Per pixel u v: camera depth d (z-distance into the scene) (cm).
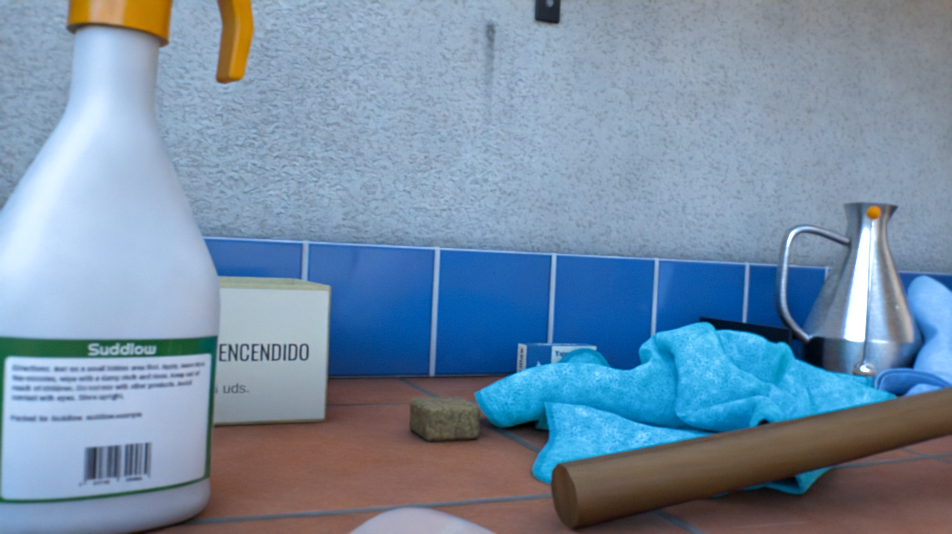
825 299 63.4
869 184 81.7
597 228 69.3
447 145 63.7
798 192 78.0
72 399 24.1
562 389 42.9
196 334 27.0
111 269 24.8
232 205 57.6
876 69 81.5
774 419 33.6
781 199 77.1
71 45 52.9
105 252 24.7
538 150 66.8
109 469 24.9
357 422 45.2
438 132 63.4
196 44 56.1
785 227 77.5
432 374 62.6
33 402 23.5
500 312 64.6
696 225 73.3
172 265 26.2
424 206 63.2
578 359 56.3
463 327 63.4
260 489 31.8
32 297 23.5
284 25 58.4
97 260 24.5
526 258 65.2
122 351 25.0
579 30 67.8
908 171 84.0
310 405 44.3
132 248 25.4
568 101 67.7
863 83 80.9
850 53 80.0
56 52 52.6
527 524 29.3
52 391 23.7
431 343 62.4
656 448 30.3
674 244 72.5
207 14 56.3
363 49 60.7
